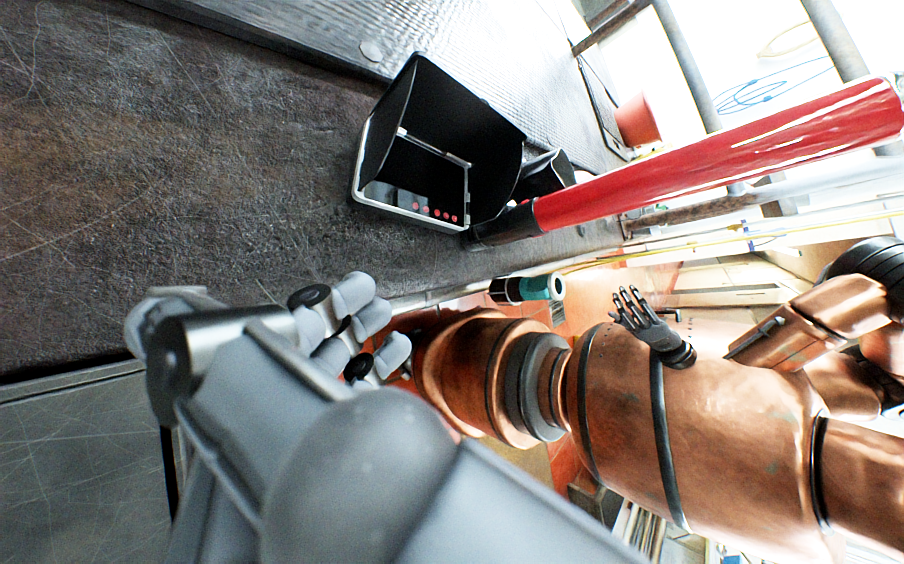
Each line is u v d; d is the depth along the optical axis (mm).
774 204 734
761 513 259
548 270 997
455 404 721
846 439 230
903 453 197
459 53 357
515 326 727
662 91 1543
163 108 139
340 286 69
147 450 109
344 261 199
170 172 136
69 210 106
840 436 235
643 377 397
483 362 671
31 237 96
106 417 103
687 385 350
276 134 183
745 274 6106
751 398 296
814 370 365
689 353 368
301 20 197
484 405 624
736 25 1238
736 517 279
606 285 2762
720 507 290
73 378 99
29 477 83
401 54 273
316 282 182
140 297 118
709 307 4325
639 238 1075
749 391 302
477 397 645
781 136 106
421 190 238
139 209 124
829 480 222
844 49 469
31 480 83
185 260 134
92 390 102
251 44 182
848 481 211
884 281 238
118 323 110
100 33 123
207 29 162
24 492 81
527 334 738
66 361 100
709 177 131
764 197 592
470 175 283
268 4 180
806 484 229
